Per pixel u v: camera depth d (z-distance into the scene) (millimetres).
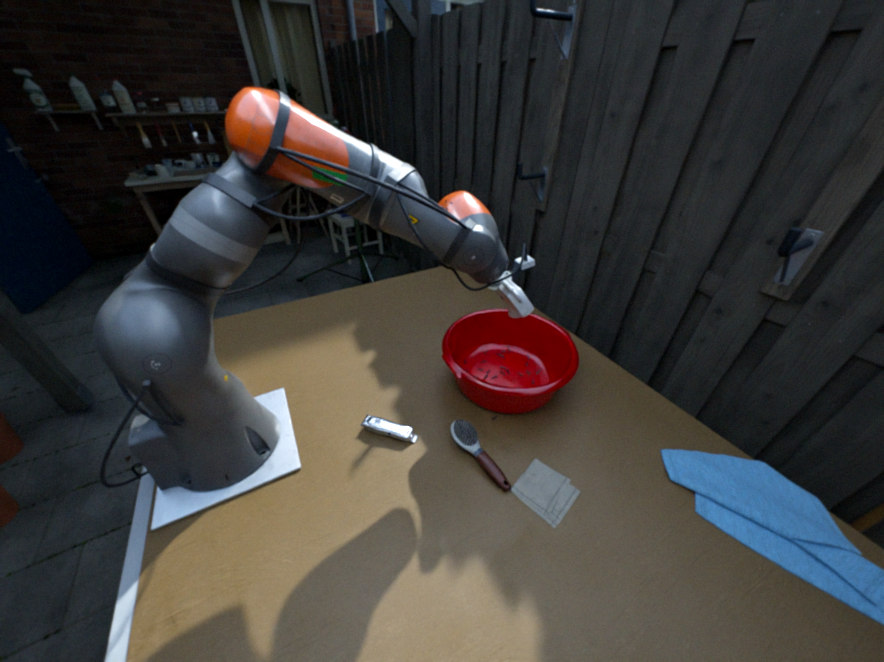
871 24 698
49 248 2897
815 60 796
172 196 3507
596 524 701
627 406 962
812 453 991
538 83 1436
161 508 715
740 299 1034
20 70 2603
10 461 1598
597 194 1348
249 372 1073
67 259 3061
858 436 895
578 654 540
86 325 2512
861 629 566
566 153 1417
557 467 806
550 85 1389
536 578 624
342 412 942
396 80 2486
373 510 723
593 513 719
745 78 883
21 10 2519
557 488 760
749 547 664
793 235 758
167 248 555
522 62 1475
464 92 1866
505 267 762
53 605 1154
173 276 588
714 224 1036
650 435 881
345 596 601
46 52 2669
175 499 731
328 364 1105
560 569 635
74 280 3098
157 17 2856
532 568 637
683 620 575
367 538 678
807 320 916
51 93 2783
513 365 1097
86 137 3002
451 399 982
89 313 2647
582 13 1187
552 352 1063
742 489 744
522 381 1038
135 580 622
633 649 545
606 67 1177
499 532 688
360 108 3252
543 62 1386
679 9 985
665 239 1206
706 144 1023
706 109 999
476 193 2041
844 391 918
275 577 624
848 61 736
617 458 826
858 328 838
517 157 1710
